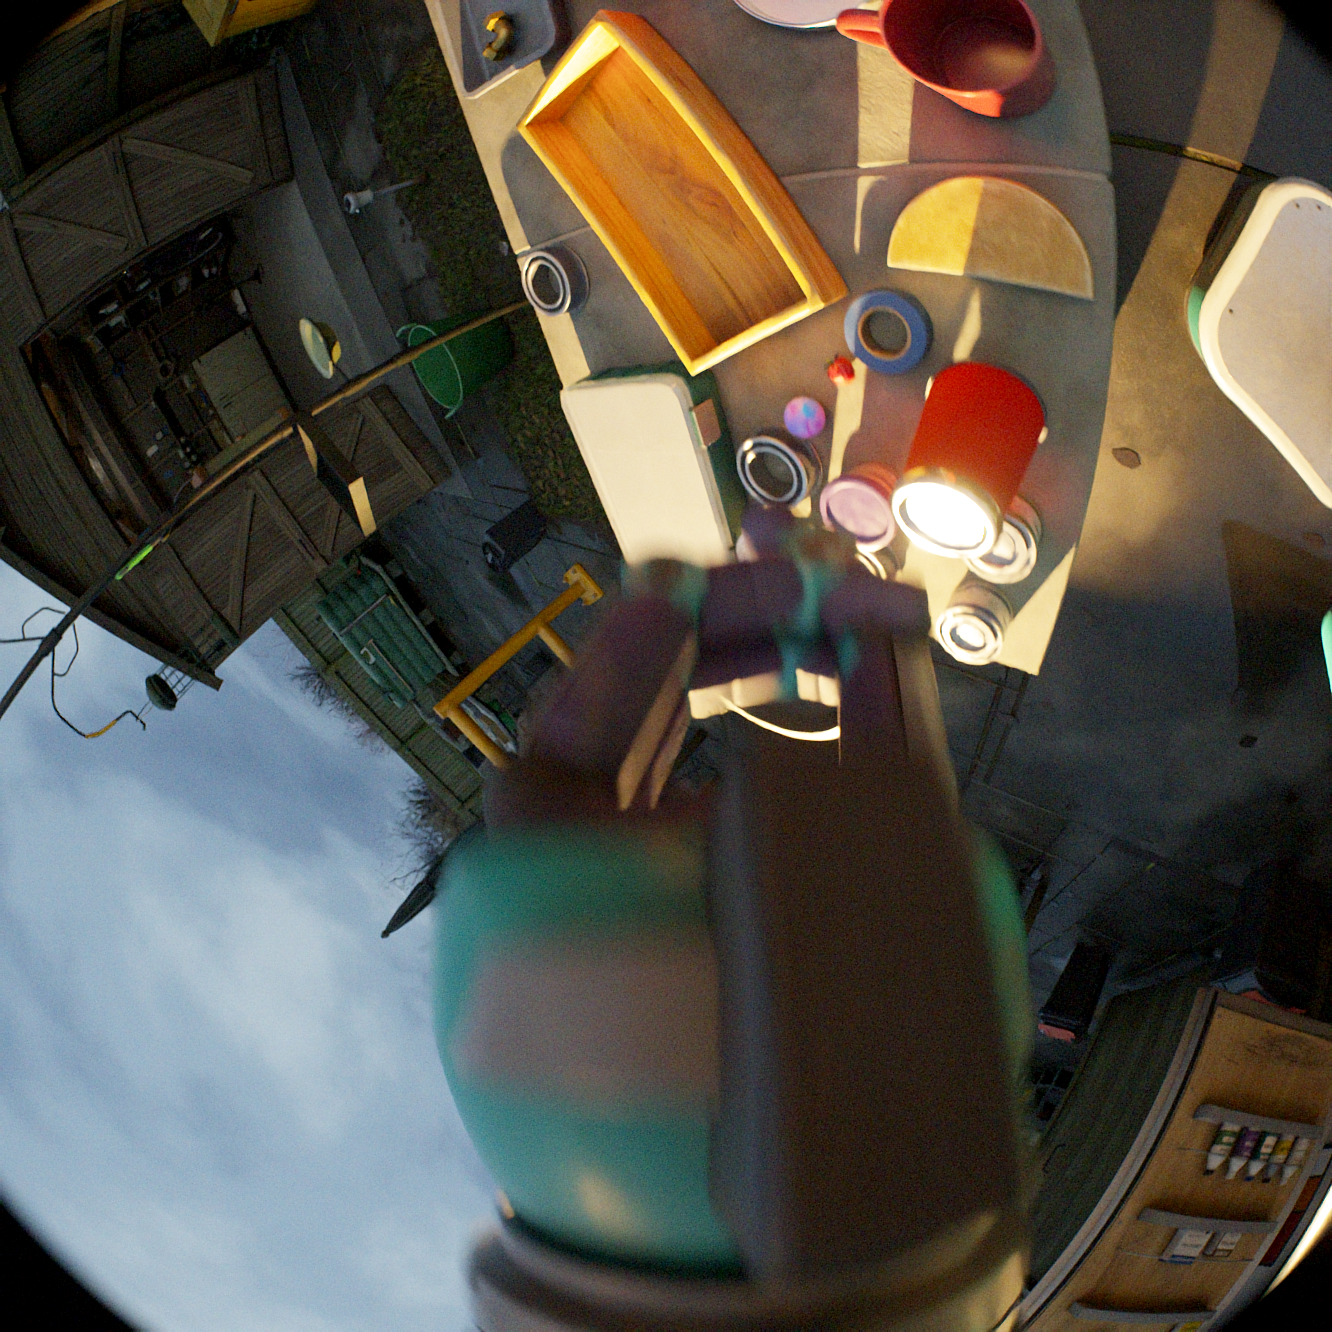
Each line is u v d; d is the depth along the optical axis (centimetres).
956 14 12.3
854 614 9.4
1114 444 83.1
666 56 23.0
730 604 8.9
